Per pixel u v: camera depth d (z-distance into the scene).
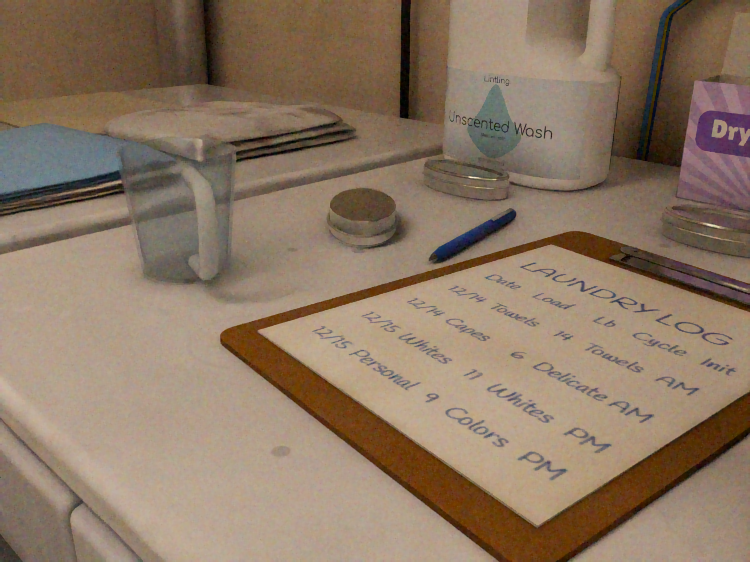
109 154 0.712
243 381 0.366
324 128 0.902
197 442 0.317
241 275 0.498
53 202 0.644
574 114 0.684
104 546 0.296
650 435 0.319
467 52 0.734
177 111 0.876
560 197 0.698
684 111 0.935
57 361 0.381
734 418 0.335
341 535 0.265
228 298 0.462
